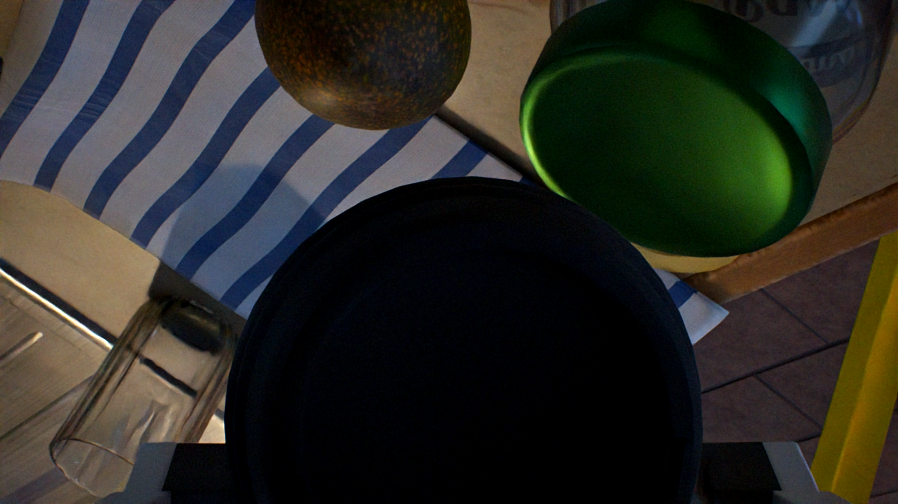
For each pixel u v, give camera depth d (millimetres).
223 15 662
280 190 752
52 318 952
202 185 773
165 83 720
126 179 795
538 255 212
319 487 212
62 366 1014
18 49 731
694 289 697
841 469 1138
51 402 1063
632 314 213
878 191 614
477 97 656
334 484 212
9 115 765
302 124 705
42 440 1118
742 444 234
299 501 210
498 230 211
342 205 742
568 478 215
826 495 219
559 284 214
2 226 893
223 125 728
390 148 694
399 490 213
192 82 712
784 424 2405
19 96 750
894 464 2377
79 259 889
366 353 212
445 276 212
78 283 911
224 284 834
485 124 667
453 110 668
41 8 700
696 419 215
